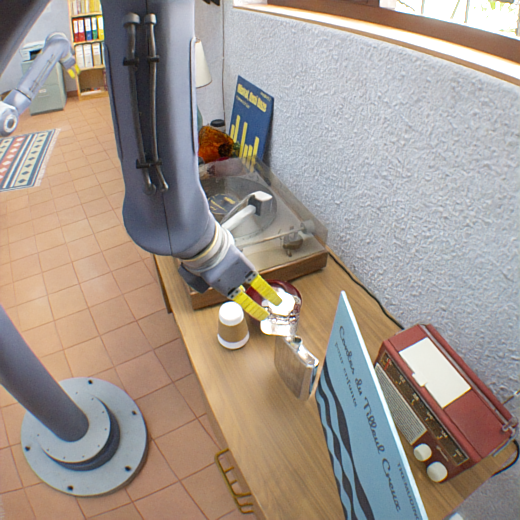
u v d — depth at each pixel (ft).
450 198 1.897
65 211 7.513
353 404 1.217
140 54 0.811
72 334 4.647
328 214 3.189
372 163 2.508
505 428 1.119
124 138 0.952
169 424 3.596
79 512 2.228
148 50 0.812
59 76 13.234
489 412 1.257
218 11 4.919
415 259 2.234
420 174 2.093
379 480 0.882
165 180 1.017
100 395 3.685
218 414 1.753
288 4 4.080
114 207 7.807
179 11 0.812
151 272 6.097
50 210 7.492
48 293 5.307
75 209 7.617
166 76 0.863
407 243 2.290
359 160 2.643
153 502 2.588
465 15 2.377
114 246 6.631
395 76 2.137
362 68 2.411
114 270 6.049
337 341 1.465
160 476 2.918
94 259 6.240
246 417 1.746
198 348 2.187
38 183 8.492
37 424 2.846
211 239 1.274
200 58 4.480
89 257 6.272
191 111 0.992
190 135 1.023
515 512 1.237
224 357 2.137
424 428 1.393
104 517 2.263
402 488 0.722
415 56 1.955
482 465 1.301
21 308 4.881
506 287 1.574
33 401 2.293
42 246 6.368
